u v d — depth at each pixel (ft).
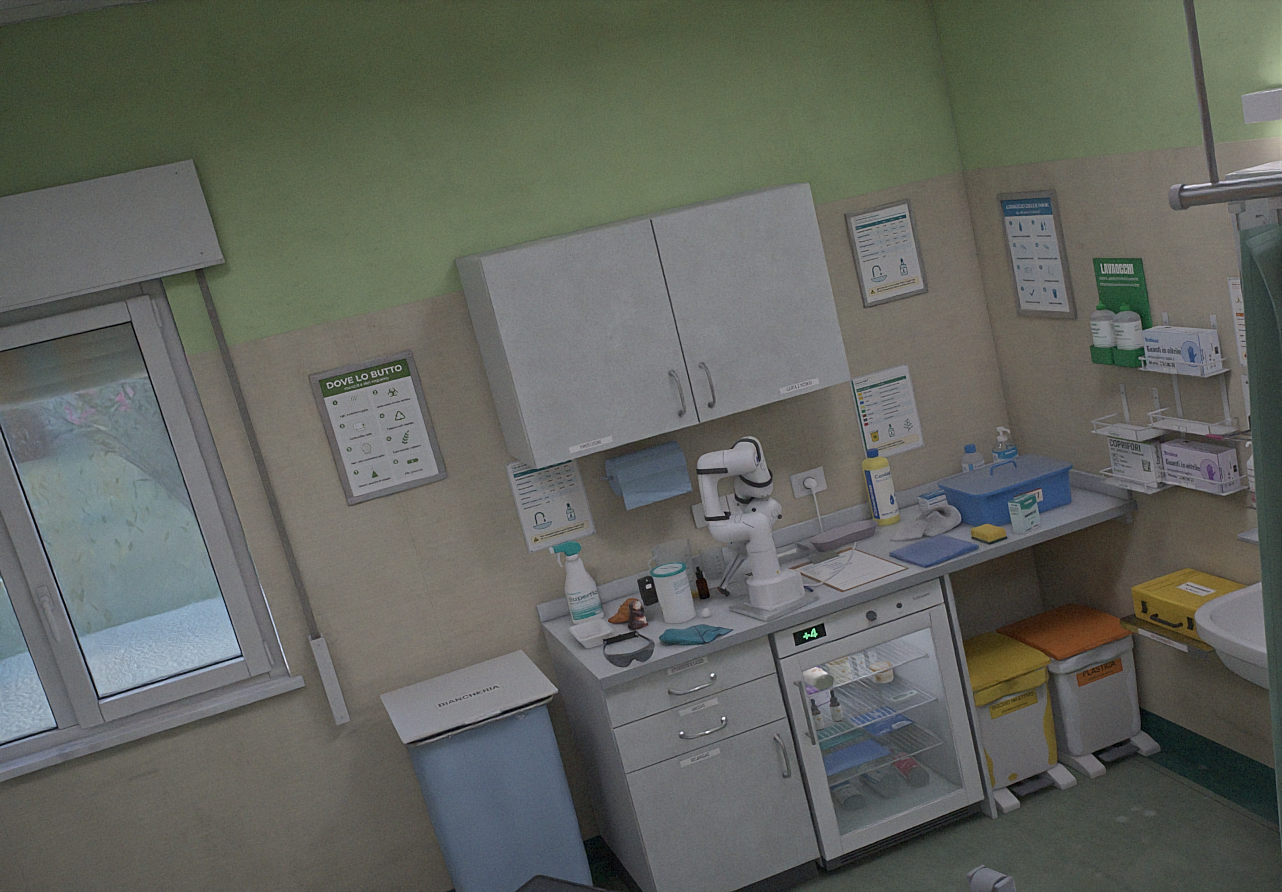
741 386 13.037
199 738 12.902
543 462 12.498
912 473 15.034
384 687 13.420
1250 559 12.292
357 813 13.512
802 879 13.272
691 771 12.489
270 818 13.233
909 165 14.495
